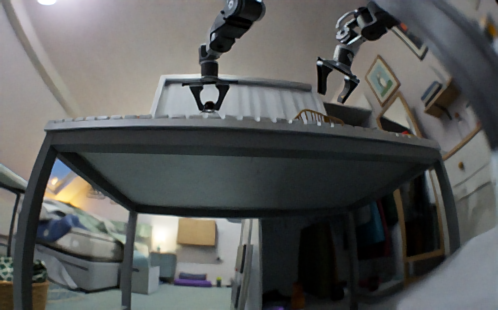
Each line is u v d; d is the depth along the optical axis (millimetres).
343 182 657
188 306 1552
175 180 650
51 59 1760
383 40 1237
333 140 398
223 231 3587
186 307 1510
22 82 1613
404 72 1077
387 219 1231
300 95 1498
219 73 2229
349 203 955
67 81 2149
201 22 1637
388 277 1005
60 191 3369
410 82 1031
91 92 2403
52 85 1980
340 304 849
